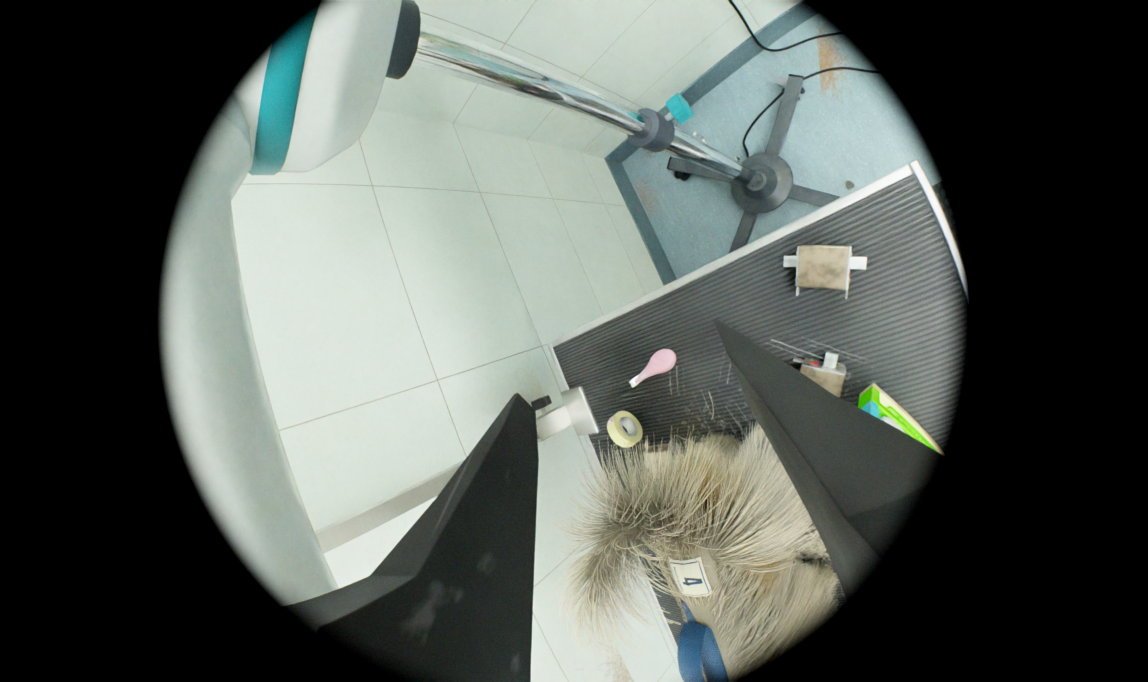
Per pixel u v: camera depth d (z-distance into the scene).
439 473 0.496
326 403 0.474
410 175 0.708
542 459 0.671
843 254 0.321
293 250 0.512
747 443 0.403
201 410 0.101
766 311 0.410
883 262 0.319
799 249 0.349
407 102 0.724
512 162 0.941
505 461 0.094
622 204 1.261
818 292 0.368
